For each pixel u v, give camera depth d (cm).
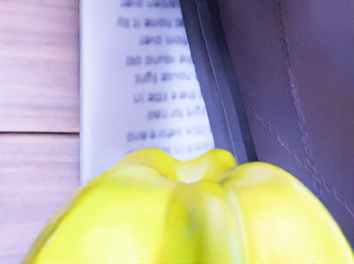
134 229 7.7
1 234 14.5
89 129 15.2
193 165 9.4
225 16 14.8
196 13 15.4
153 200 7.9
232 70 15.1
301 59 12.5
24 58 14.9
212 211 7.1
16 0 14.9
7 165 14.6
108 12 15.4
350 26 11.9
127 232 7.7
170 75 16.3
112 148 15.4
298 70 12.6
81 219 7.6
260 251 8.0
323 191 12.4
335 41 11.9
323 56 12.1
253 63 14.1
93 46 15.2
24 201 14.8
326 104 12.0
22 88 14.9
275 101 13.6
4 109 14.6
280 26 12.9
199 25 15.4
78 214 7.7
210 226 6.9
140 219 7.8
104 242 7.6
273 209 8.3
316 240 8.3
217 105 15.4
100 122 15.3
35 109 15.0
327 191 12.3
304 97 12.5
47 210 15.1
